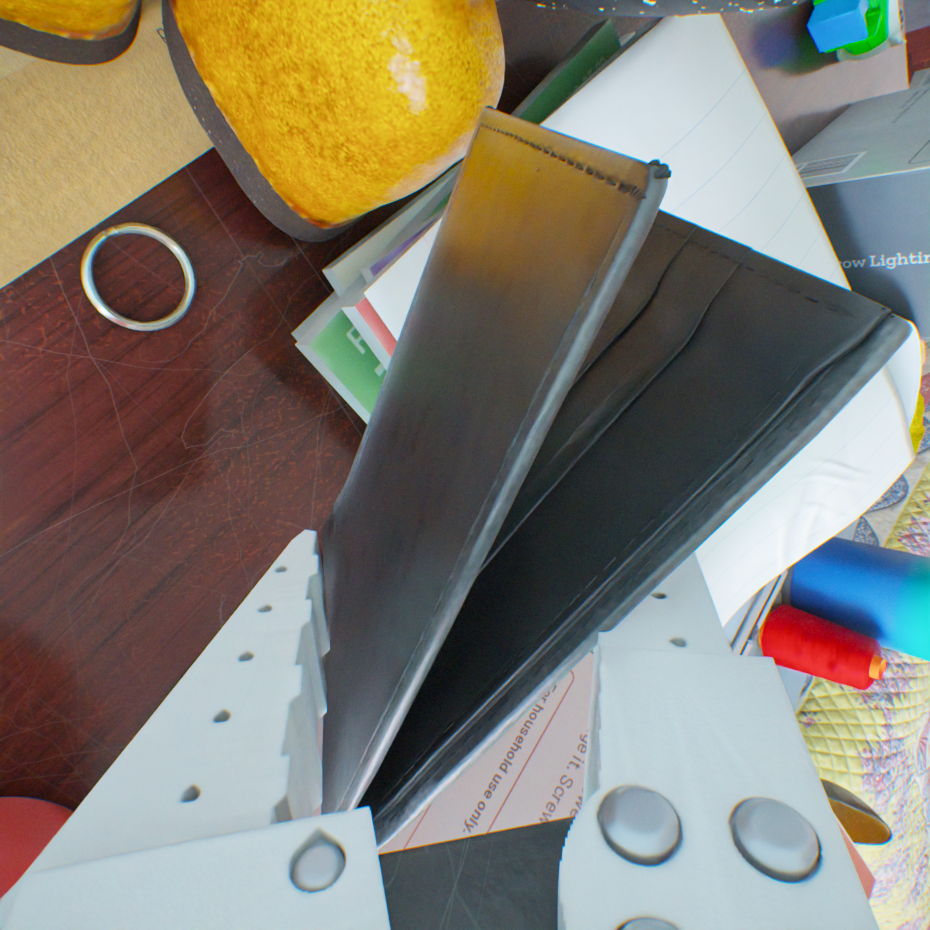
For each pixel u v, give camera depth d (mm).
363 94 145
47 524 183
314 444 234
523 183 91
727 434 81
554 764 190
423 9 131
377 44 136
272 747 70
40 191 167
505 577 108
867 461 359
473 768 203
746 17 377
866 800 1158
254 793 65
